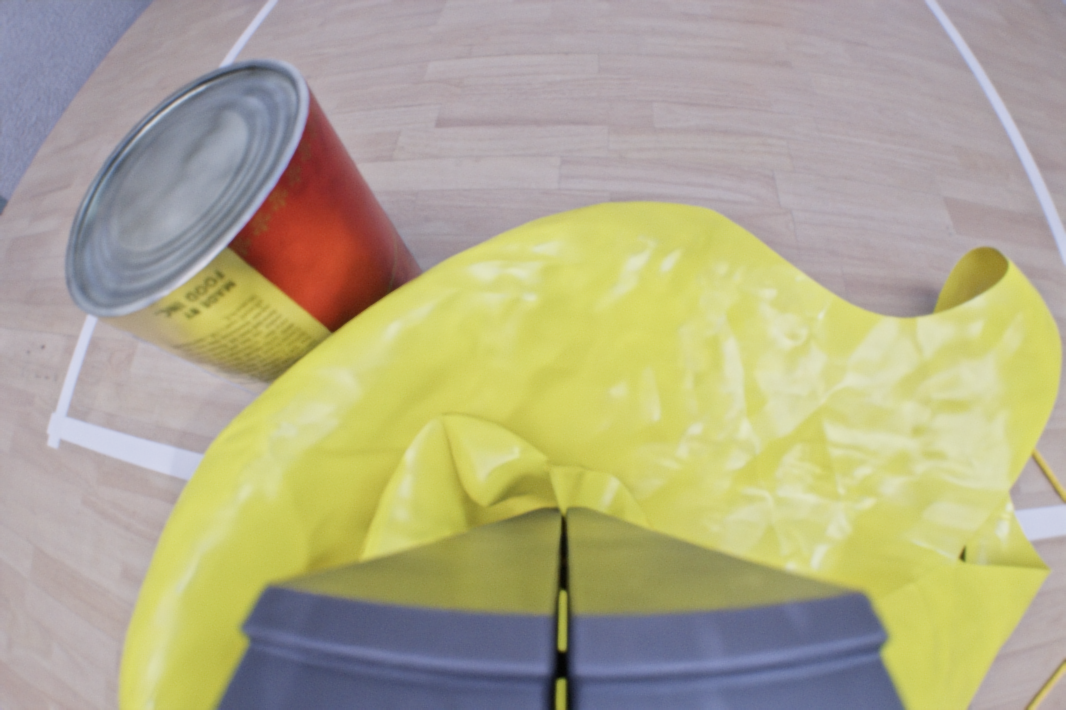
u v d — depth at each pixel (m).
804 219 0.190
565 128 0.223
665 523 0.140
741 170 0.203
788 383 0.138
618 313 0.138
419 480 0.106
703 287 0.146
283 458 0.092
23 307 0.239
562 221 0.145
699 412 0.141
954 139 0.200
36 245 0.263
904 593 0.096
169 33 0.361
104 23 0.645
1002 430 0.104
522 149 0.220
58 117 0.607
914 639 0.082
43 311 0.233
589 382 0.135
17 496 0.183
